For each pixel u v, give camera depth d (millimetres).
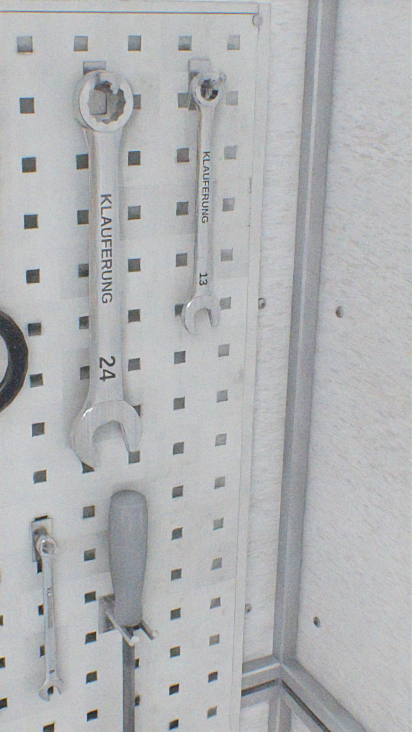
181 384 796
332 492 905
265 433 920
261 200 777
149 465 806
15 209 688
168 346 780
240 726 1025
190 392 803
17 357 707
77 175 702
